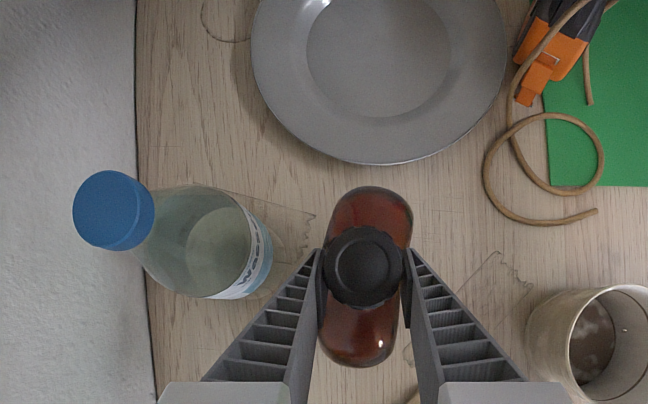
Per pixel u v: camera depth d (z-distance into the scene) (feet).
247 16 1.163
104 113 1.072
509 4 1.120
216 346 1.301
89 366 1.018
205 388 0.340
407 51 1.141
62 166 0.914
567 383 1.018
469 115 1.118
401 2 1.120
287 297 0.503
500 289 1.238
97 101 1.036
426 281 0.552
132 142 1.227
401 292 0.646
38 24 0.777
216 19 1.168
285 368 0.385
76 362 0.969
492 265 1.230
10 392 0.761
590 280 1.220
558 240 1.210
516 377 0.374
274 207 1.239
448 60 1.138
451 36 1.123
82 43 0.946
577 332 1.233
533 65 0.982
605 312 1.220
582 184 1.174
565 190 1.175
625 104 1.132
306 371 0.480
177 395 0.333
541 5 0.864
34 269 0.834
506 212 1.192
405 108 1.164
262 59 1.123
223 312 1.286
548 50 0.949
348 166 1.213
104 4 1.018
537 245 1.215
